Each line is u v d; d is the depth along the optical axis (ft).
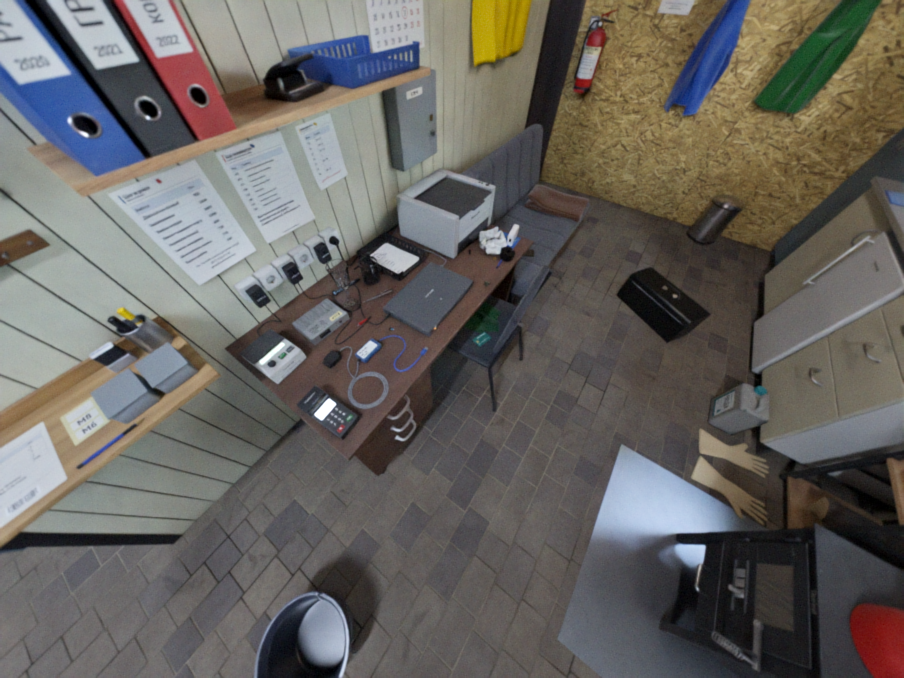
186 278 2.789
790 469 4.848
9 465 2.033
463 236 4.318
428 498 4.615
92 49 1.281
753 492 4.642
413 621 3.750
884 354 3.680
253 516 4.460
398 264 4.331
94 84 1.383
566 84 8.698
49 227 1.958
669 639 3.628
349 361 3.330
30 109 1.266
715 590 3.231
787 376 4.986
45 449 2.103
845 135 6.345
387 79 2.614
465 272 4.255
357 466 4.908
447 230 4.075
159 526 3.894
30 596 3.858
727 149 7.613
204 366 2.541
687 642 3.293
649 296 6.503
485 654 3.566
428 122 4.154
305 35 2.641
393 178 4.446
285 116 2.051
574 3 8.008
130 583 3.959
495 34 4.320
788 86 6.165
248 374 3.940
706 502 4.558
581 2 7.918
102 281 2.304
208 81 1.650
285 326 3.643
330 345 3.466
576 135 9.429
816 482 4.720
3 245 1.803
